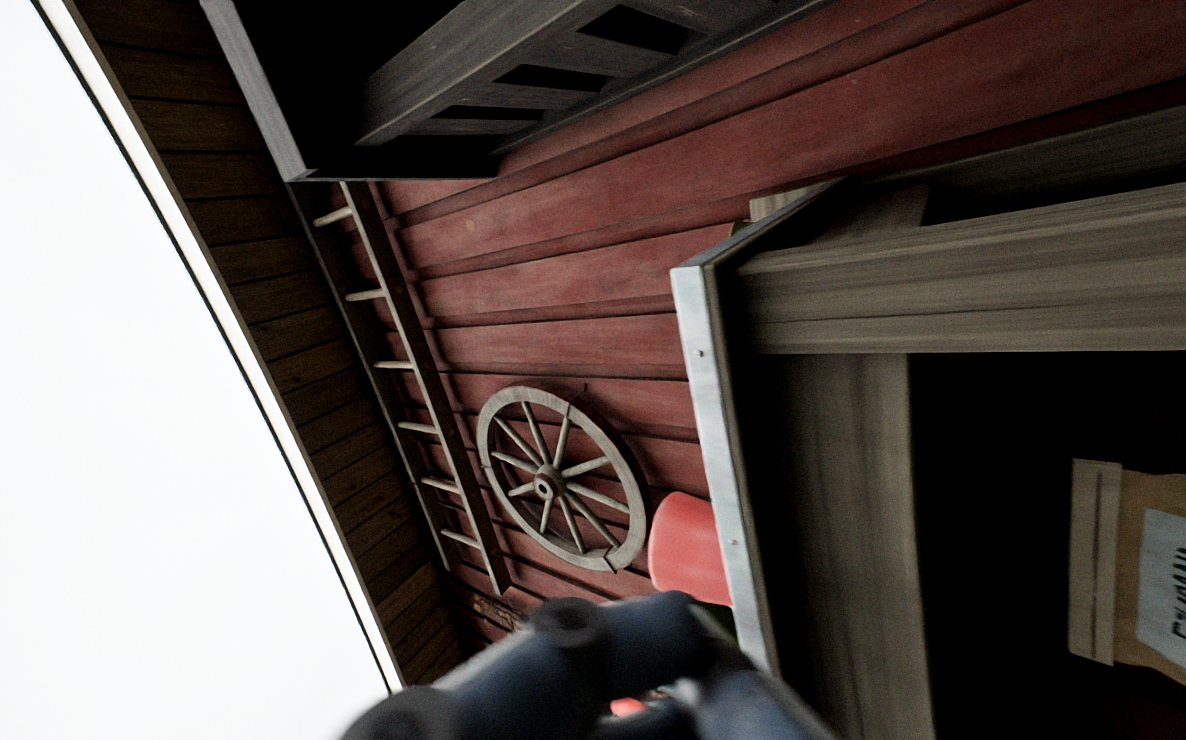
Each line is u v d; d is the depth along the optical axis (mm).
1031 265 217
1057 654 843
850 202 621
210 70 1586
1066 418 692
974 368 740
